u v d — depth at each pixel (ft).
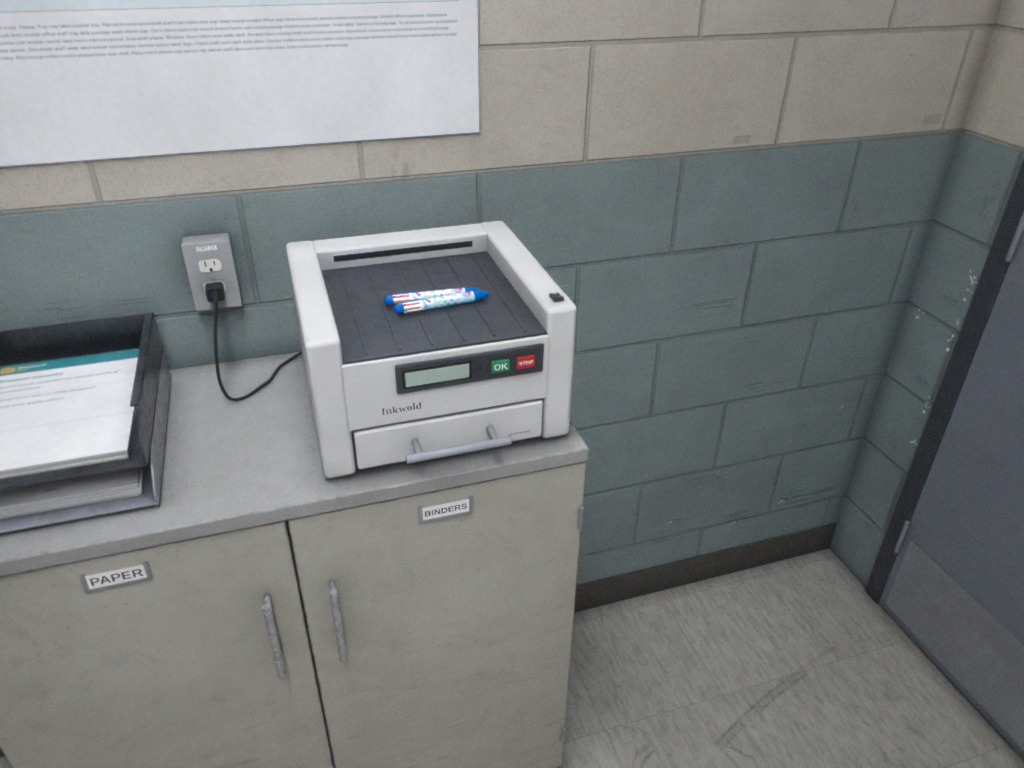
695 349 5.579
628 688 6.064
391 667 4.245
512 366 3.527
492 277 4.005
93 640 3.517
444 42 3.959
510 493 3.846
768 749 5.644
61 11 3.402
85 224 3.891
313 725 4.294
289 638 3.892
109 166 3.788
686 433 5.997
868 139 5.098
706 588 6.948
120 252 4.012
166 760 4.074
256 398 4.174
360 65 3.891
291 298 4.431
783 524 6.989
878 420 6.491
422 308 3.645
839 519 7.178
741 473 6.444
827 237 5.420
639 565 6.656
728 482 6.453
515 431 3.739
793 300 5.627
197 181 3.949
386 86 3.981
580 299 5.048
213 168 3.941
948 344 5.678
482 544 3.970
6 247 3.833
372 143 4.121
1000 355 5.234
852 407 6.447
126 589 3.428
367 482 3.592
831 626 6.602
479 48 4.039
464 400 3.559
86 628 3.470
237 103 3.807
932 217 5.628
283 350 4.583
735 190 4.983
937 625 6.159
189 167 3.903
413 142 4.186
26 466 3.214
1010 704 5.598
